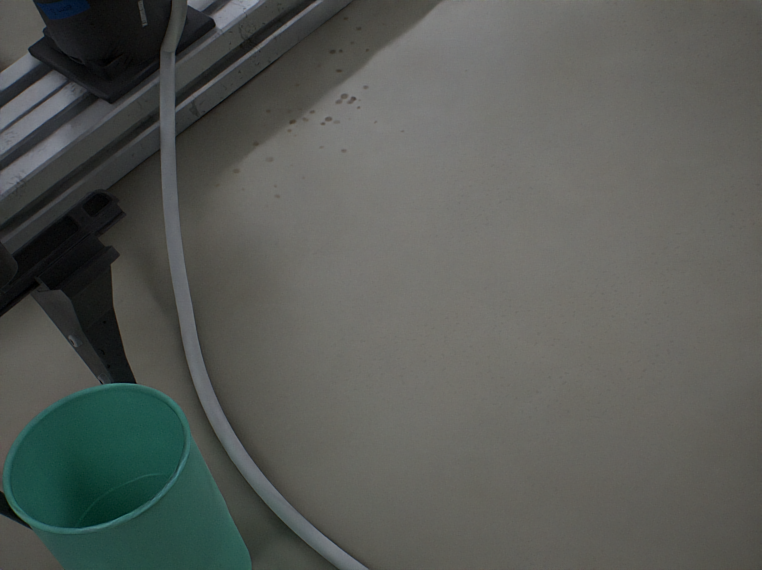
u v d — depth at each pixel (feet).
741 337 3.074
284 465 3.123
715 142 3.344
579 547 2.901
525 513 2.961
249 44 3.698
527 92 3.525
